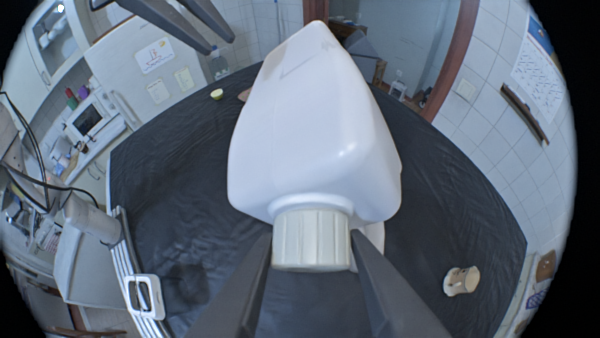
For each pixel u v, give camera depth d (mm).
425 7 1029
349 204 92
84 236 618
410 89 1942
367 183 79
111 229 362
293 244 77
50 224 550
